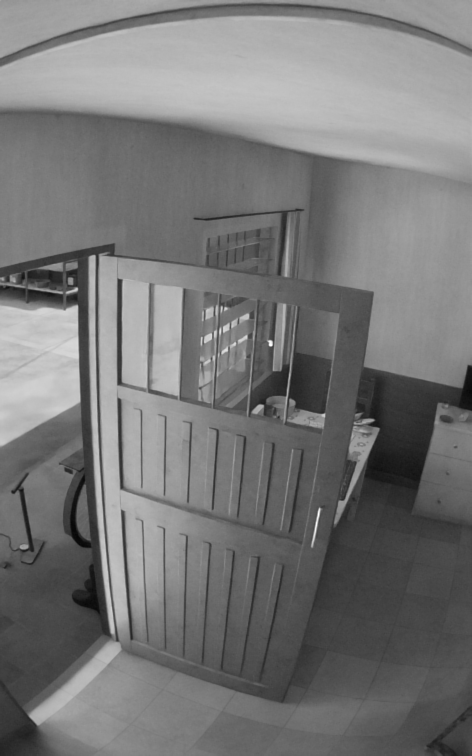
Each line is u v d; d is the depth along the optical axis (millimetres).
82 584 2981
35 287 8824
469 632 2568
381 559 3357
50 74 732
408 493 4140
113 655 2469
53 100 1073
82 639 2548
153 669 2407
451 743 1450
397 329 3888
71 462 2930
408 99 784
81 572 3083
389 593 3028
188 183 2202
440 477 3643
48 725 1812
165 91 1029
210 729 2014
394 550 3446
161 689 2273
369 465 4323
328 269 3978
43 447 4478
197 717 2097
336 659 2513
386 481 4289
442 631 2634
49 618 2659
